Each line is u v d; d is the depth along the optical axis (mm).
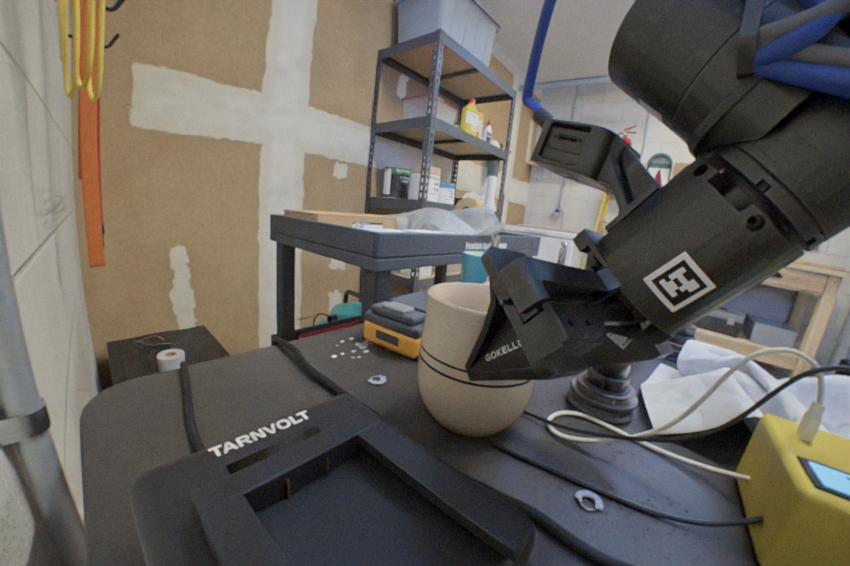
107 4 840
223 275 1388
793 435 147
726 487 176
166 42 1002
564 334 103
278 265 809
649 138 2804
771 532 121
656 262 118
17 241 228
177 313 1269
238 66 1218
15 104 241
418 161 2183
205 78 1139
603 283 131
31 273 267
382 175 1970
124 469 147
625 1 1760
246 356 290
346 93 1641
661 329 128
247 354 294
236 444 121
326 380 257
